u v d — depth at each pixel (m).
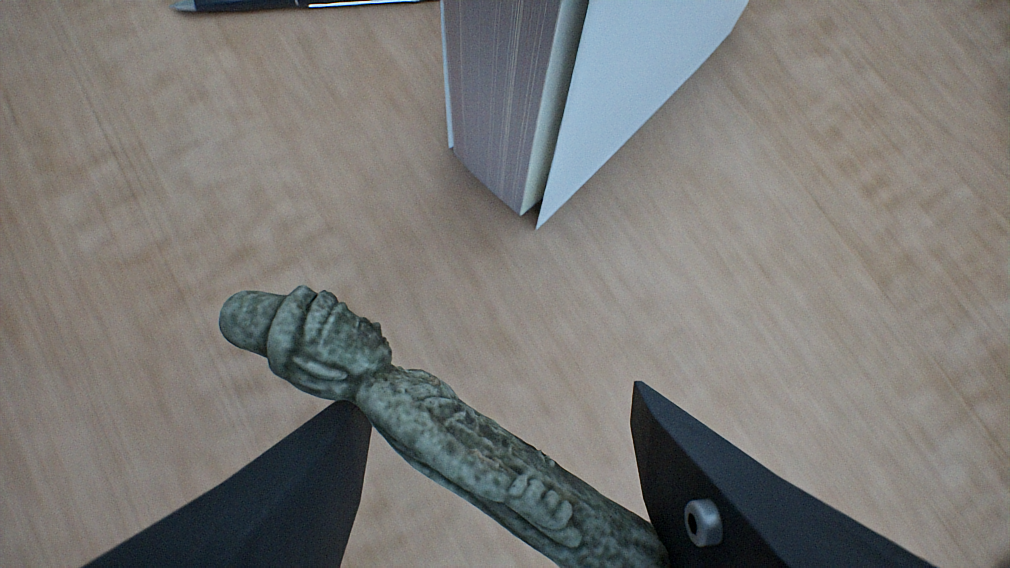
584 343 0.282
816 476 0.271
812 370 0.283
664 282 0.291
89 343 0.272
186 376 0.270
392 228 0.292
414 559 0.255
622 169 0.305
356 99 0.309
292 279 0.284
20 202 0.288
